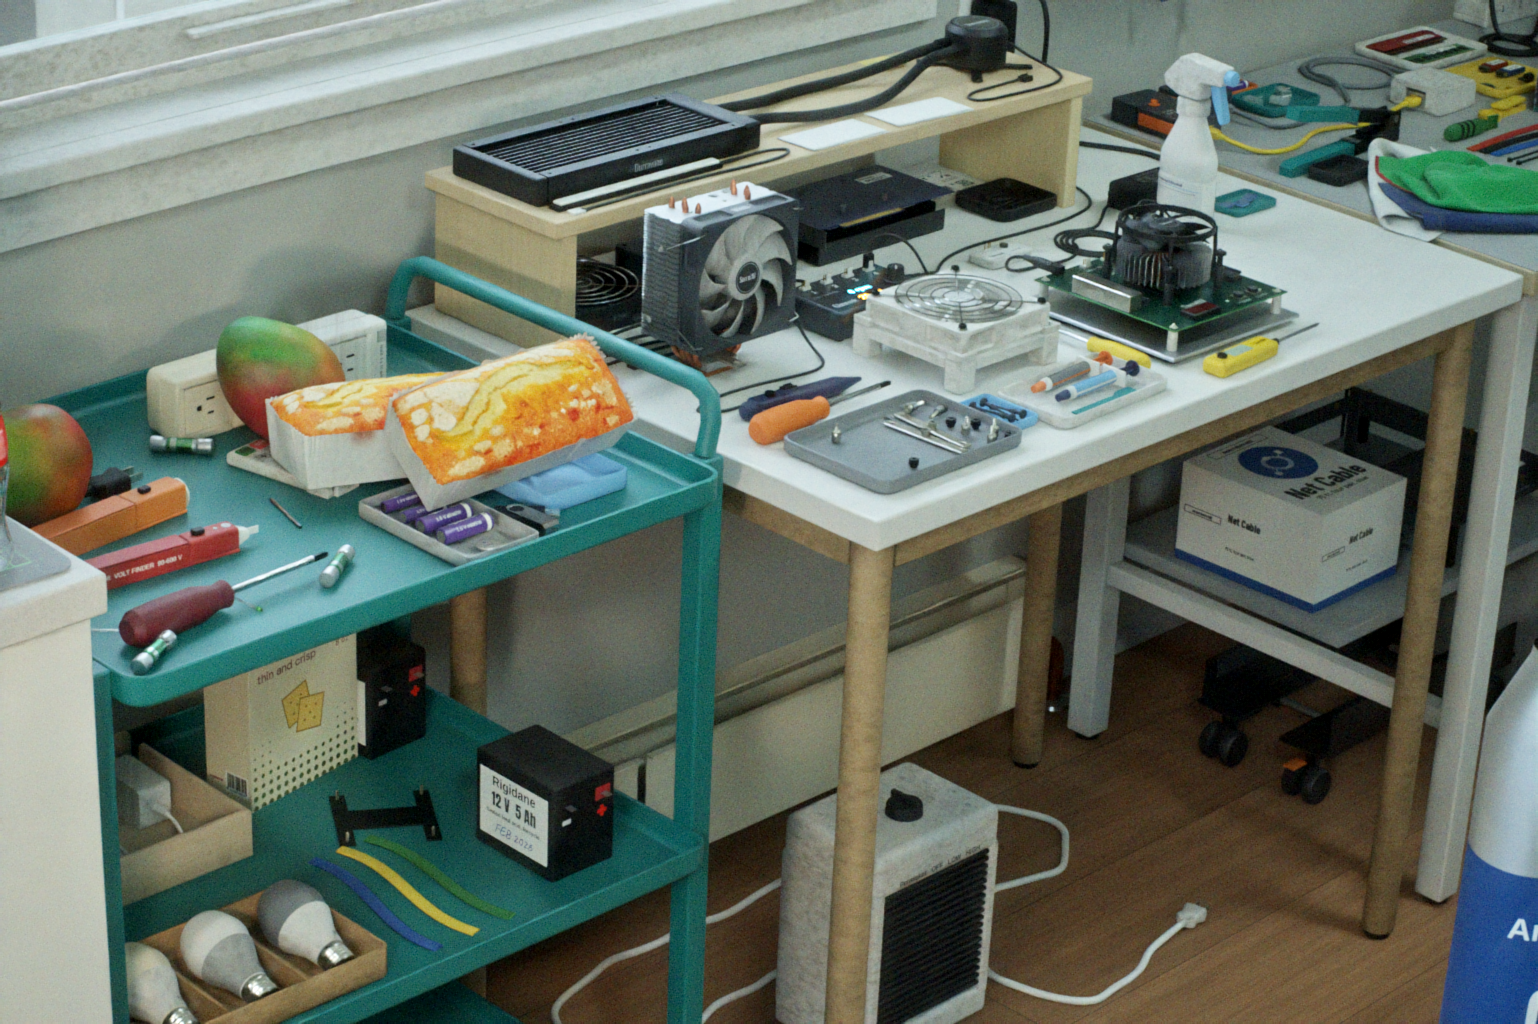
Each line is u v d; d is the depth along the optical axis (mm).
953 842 3391
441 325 3145
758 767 3776
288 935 2758
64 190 2932
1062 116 3478
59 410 2680
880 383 3018
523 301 2975
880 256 3358
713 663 2918
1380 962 3655
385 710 3093
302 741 3033
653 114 3226
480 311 3131
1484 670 3655
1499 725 1503
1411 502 3999
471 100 3235
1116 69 3936
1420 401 4648
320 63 3162
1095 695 4066
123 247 3014
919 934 3403
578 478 2837
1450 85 3880
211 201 3068
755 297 3062
